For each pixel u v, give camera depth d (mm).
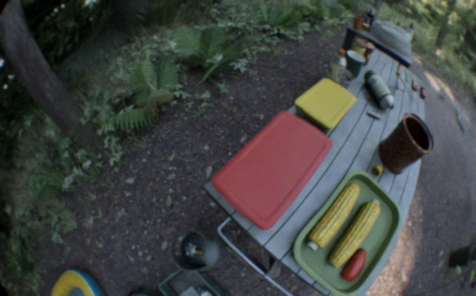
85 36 2739
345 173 388
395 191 343
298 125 390
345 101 432
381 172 358
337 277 262
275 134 381
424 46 2637
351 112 486
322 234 280
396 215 293
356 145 425
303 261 272
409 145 284
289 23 2165
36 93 603
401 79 596
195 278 886
